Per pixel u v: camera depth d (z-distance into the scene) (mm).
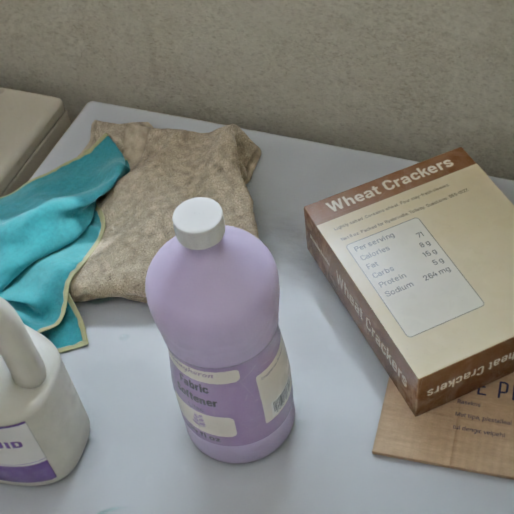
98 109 1001
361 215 771
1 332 583
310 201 872
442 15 844
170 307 565
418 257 734
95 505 684
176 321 565
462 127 935
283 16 918
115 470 703
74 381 763
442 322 689
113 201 869
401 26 871
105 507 682
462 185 782
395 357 692
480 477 665
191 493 683
